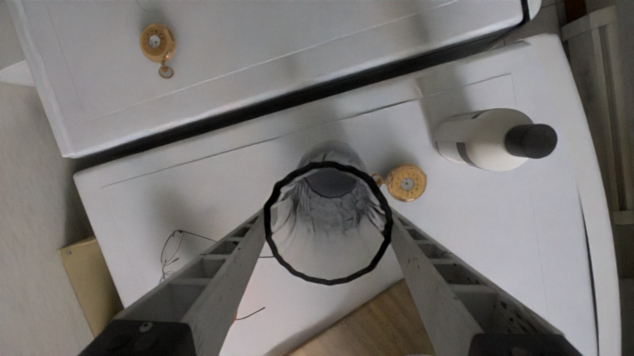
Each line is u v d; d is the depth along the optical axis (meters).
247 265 0.101
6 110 0.409
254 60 0.319
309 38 0.308
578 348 0.328
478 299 0.069
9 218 0.381
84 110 0.353
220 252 0.099
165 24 0.323
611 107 0.976
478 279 0.075
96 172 0.360
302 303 0.358
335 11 0.300
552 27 1.103
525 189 0.303
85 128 0.358
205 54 0.324
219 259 0.087
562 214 0.304
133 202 0.360
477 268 0.324
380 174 0.318
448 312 0.066
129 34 0.330
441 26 0.292
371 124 0.310
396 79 0.302
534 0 0.277
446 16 0.290
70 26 0.336
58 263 0.430
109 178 0.360
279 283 0.356
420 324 0.335
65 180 0.474
